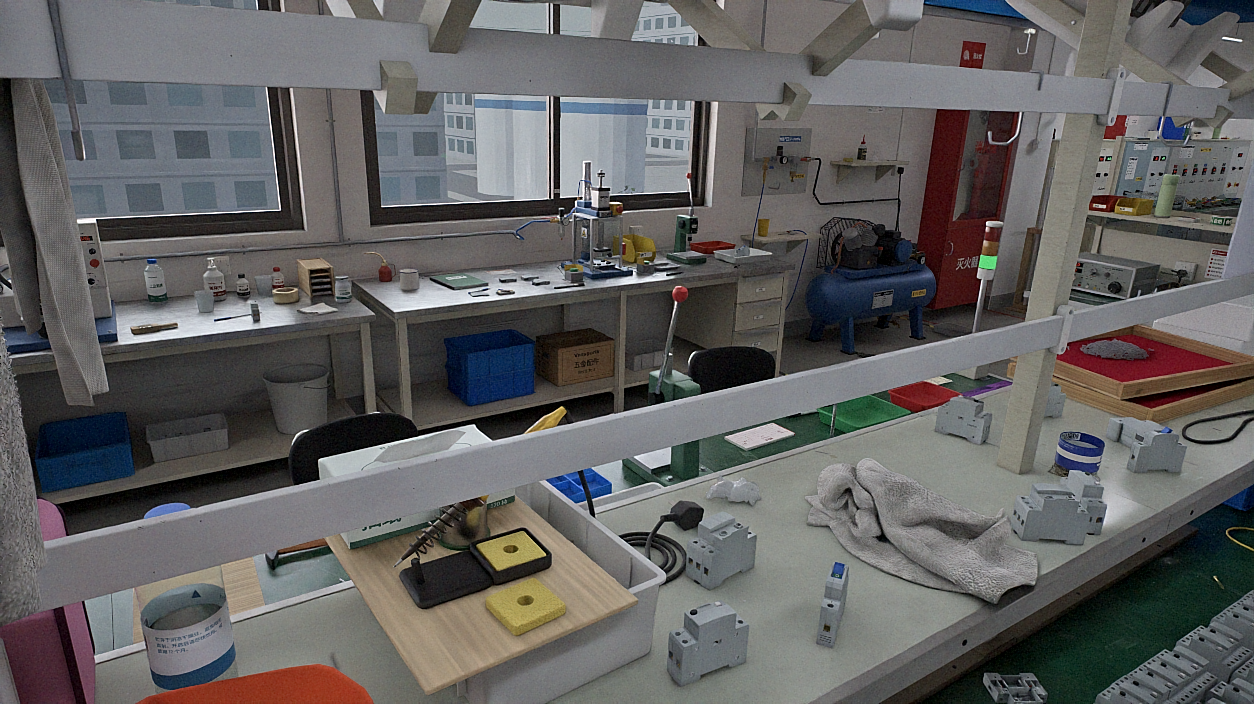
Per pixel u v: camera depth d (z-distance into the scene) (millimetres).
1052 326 1128
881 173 5777
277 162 3665
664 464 1887
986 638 887
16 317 2841
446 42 533
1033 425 1206
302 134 3578
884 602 898
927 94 836
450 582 725
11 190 468
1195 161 8162
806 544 1012
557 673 725
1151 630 1401
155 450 3174
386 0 685
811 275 5734
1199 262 3889
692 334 4846
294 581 1467
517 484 682
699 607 773
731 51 679
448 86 552
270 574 1486
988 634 887
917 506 1011
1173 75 1269
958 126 5860
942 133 5980
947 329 5910
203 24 462
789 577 940
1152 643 1366
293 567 1510
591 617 697
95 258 2919
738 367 2867
